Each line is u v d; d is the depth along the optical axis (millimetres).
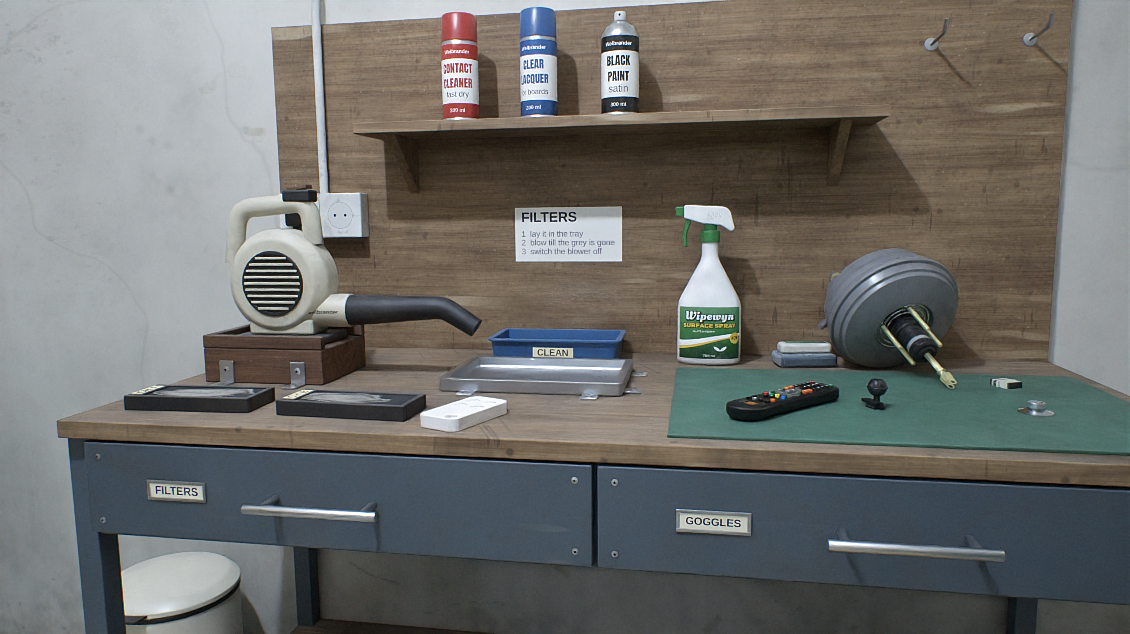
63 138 1712
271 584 1759
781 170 1433
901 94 1381
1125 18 1321
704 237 1371
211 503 1031
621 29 1342
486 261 1555
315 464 996
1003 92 1351
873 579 887
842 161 1368
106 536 1101
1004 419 990
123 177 1697
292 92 1584
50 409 1806
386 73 1543
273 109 1615
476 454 954
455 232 1559
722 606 1577
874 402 1048
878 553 839
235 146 1641
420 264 1581
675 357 1469
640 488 923
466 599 1677
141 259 1715
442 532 976
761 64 1416
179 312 1714
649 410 1073
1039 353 1394
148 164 1683
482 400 1070
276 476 1008
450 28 1392
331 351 1283
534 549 957
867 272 1245
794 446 899
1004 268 1386
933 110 1375
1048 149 1350
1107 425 957
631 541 933
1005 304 1393
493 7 1508
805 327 1461
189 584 1529
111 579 1112
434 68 1525
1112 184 1356
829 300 1318
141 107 1669
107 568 1104
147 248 1709
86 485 1080
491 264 1554
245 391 1134
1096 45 1333
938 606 1500
